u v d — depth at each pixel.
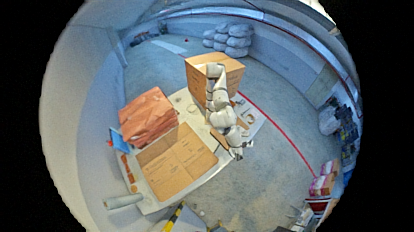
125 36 6.681
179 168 0.760
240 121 1.055
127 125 0.725
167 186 0.661
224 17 3.576
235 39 3.068
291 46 2.088
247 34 2.846
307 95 2.511
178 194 0.690
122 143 0.774
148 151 0.831
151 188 0.638
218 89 0.381
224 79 0.418
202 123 1.114
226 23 3.004
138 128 0.713
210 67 0.457
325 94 1.552
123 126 0.718
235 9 2.181
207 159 0.809
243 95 2.480
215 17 3.953
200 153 0.840
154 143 0.881
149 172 0.717
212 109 0.865
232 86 1.095
